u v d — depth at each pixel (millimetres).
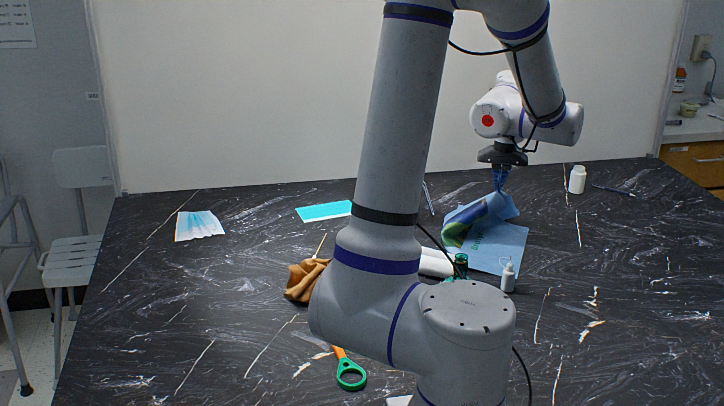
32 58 2627
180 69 2038
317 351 1474
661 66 2336
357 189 1188
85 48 2649
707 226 2001
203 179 2203
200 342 1499
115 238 1917
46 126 2749
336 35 2081
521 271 1772
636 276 1753
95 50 1951
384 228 1161
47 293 2923
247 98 2115
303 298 1619
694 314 1604
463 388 1105
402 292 1166
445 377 1108
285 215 2049
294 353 1467
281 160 2225
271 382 1384
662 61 2329
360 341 1175
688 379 1399
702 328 1556
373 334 1156
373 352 1173
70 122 2760
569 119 1514
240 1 1986
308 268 1695
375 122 1149
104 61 1988
